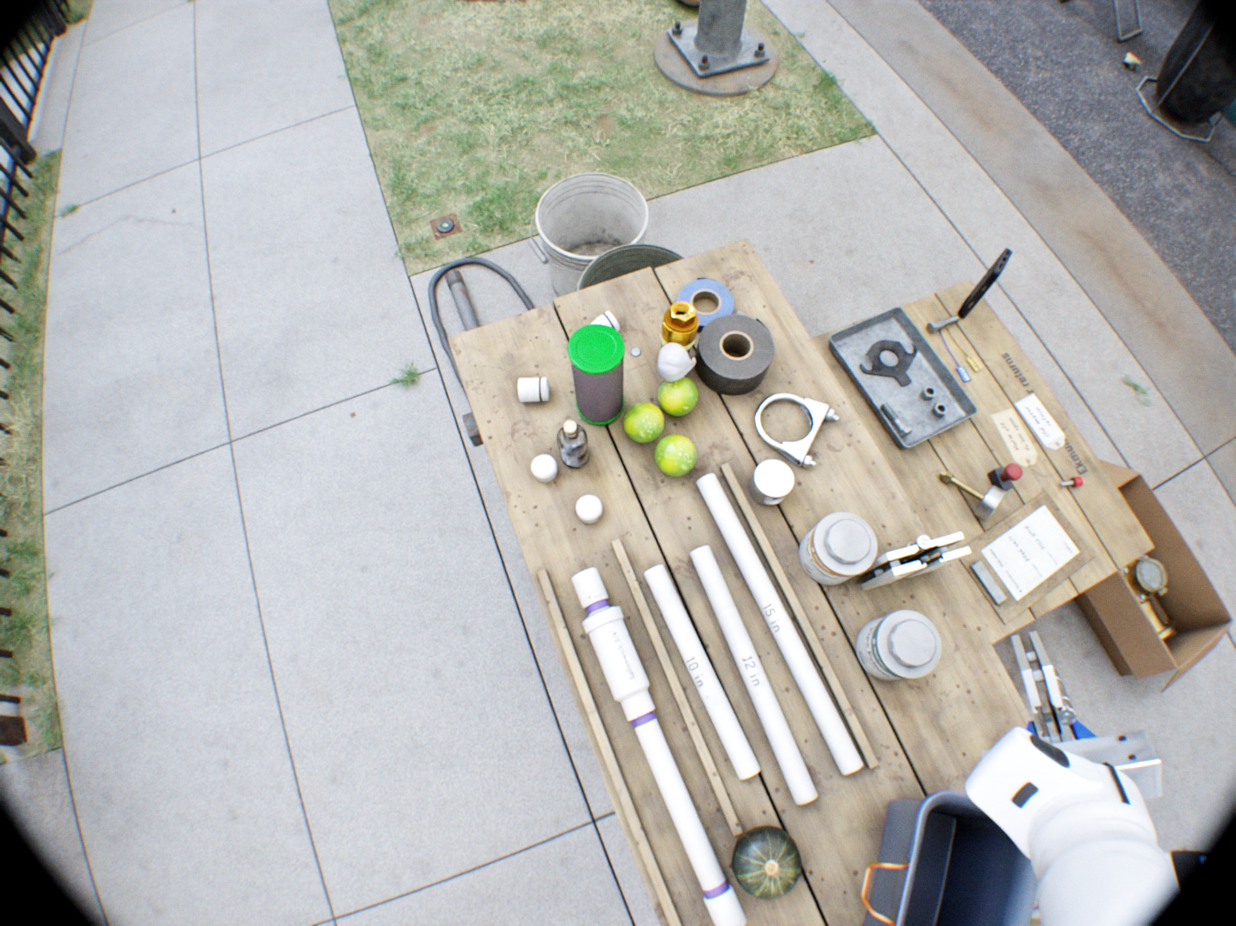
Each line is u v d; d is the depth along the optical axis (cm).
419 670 144.5
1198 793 128.7
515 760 136.7
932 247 195.1
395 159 212.6
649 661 74.2
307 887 124.9
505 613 149.9
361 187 205.8
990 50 241.4
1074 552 108.5
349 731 138.7
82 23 260.4
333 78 230.1
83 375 177.2
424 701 141.7
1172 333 185.0
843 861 65.1
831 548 71.3
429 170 210.6
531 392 85.7
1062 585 106.6
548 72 230.2
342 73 231.2
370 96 226.5
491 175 209.3
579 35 238.9
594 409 82.1
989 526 111.2
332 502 161.2
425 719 140.1
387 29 244.8
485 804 132.9
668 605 74.3
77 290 190.6
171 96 229.8
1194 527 157.3
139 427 170.0
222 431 169.4
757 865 60.3
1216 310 188.9
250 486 162.9
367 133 216.4
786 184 205.5
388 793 133.5
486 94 226.4
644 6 249.1
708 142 215.5
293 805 131.8
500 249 194.5
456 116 220.8
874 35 243.0
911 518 81.2
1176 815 127.2
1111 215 204.8
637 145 214.9
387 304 186.3
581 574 74.5
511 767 136.1
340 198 204.0
